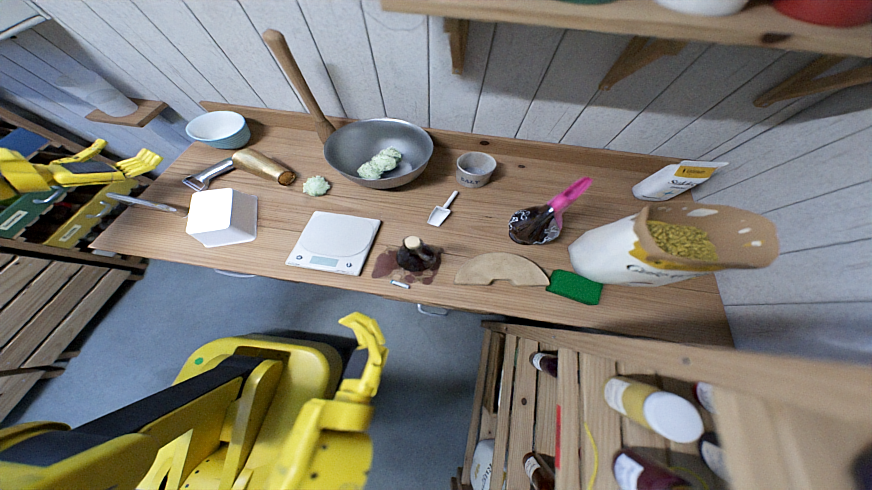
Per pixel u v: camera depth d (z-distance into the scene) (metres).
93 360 1.207
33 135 0.959
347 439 0.332
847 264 0.409
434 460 1.058
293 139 0.781
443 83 0.583
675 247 0.445
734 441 0.207
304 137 0.786
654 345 0.299
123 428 0.488
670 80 0.497
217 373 0.737
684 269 0.406
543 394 0.770
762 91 0.490
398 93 0.629
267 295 1.368
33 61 0.720
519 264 0.567
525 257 0.609
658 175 0.618
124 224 0.630
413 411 1.136
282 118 0.762
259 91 0.695
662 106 0.553
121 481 0.426
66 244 1.112
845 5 0.279
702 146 0.640
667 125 0.597
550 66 0.508
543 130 0.671
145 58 0.648
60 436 0.438
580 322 0.540
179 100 0.783
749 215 0.401
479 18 0.324
